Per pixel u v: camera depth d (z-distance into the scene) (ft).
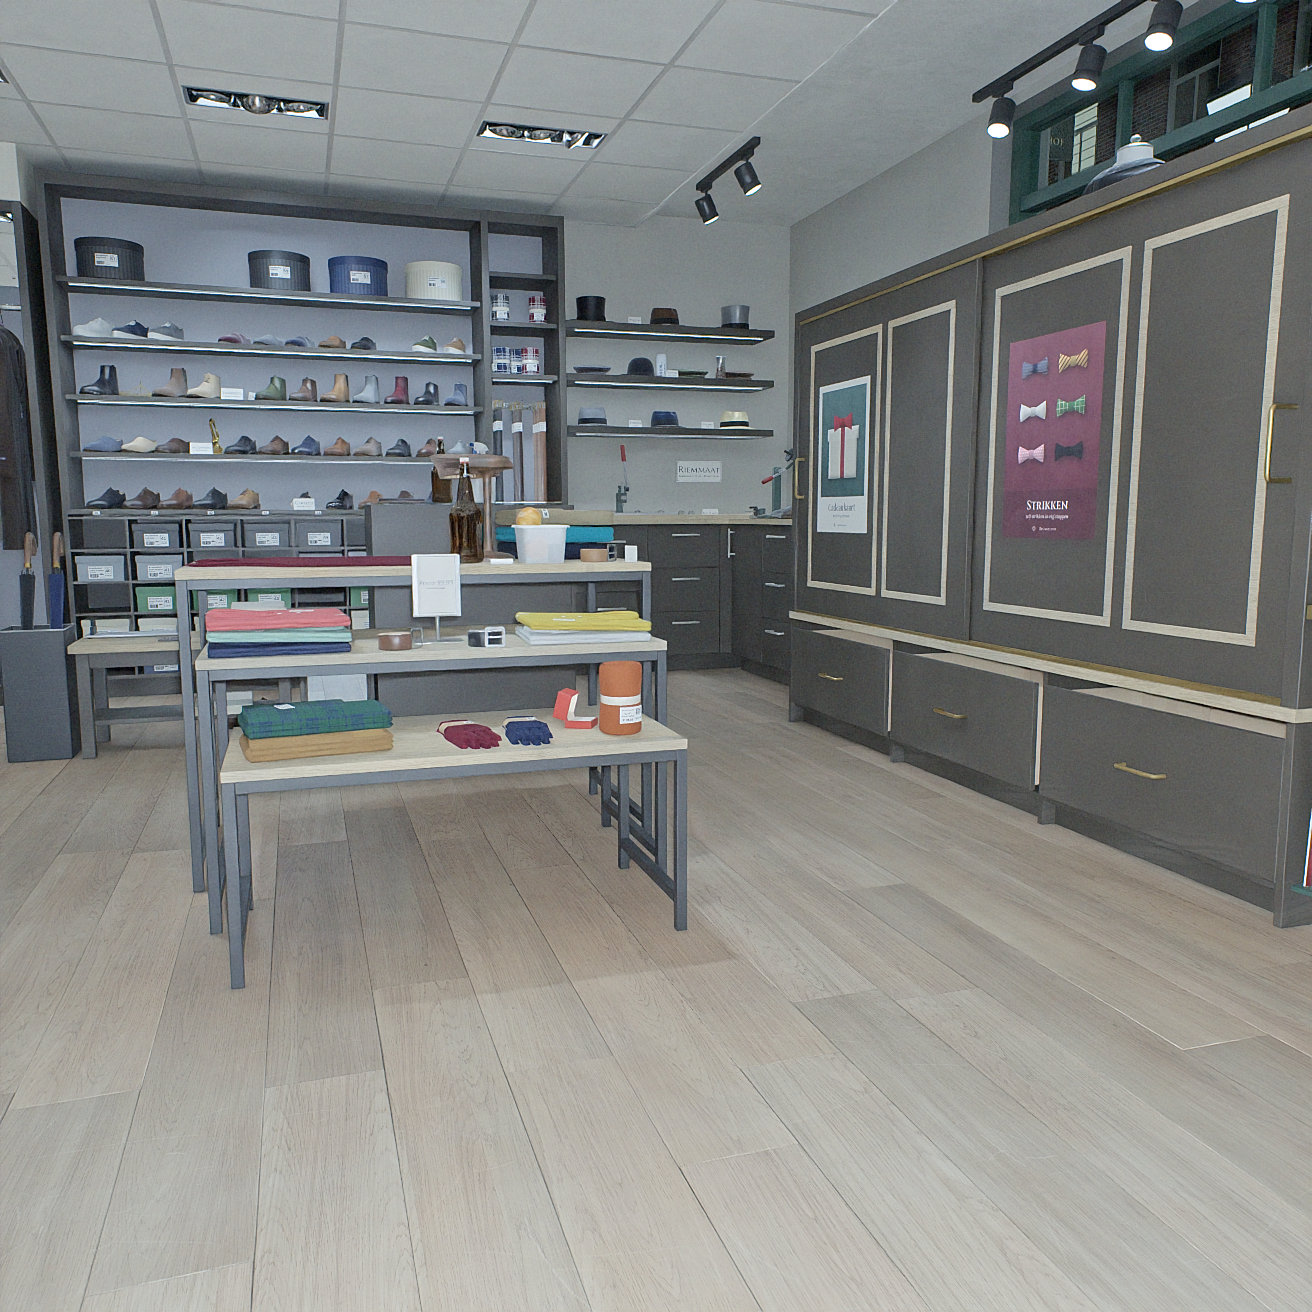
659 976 7.321
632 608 20.810
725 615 21.418
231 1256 4.617
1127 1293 4.393
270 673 7.989
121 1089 5.949
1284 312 8.070
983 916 8.395
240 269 19.392
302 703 7.689
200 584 8.713
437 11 12.344
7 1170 5.240
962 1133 5.487
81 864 9.737
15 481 17.322
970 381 11.588
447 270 19.475
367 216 19.475
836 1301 4.334
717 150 17.014
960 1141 5.419
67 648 13.865
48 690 13.742
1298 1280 4.477
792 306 22.555
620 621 8.919
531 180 18.512
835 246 20.701
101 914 8.524
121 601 19.377
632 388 21.752
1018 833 10.552
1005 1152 5.329
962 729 11.930
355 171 18.046
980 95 15.336
